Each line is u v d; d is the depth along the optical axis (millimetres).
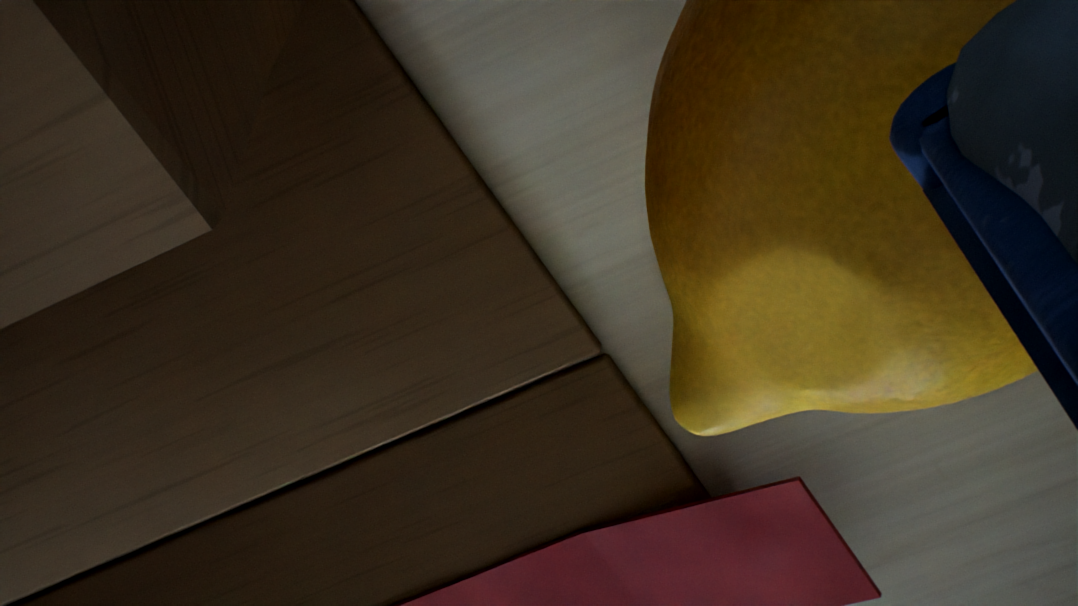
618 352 380
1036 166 79
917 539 391
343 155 366
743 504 381
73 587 414
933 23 285
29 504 406
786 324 301
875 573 396
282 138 366
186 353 387
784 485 376
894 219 288
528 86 359
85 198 294
